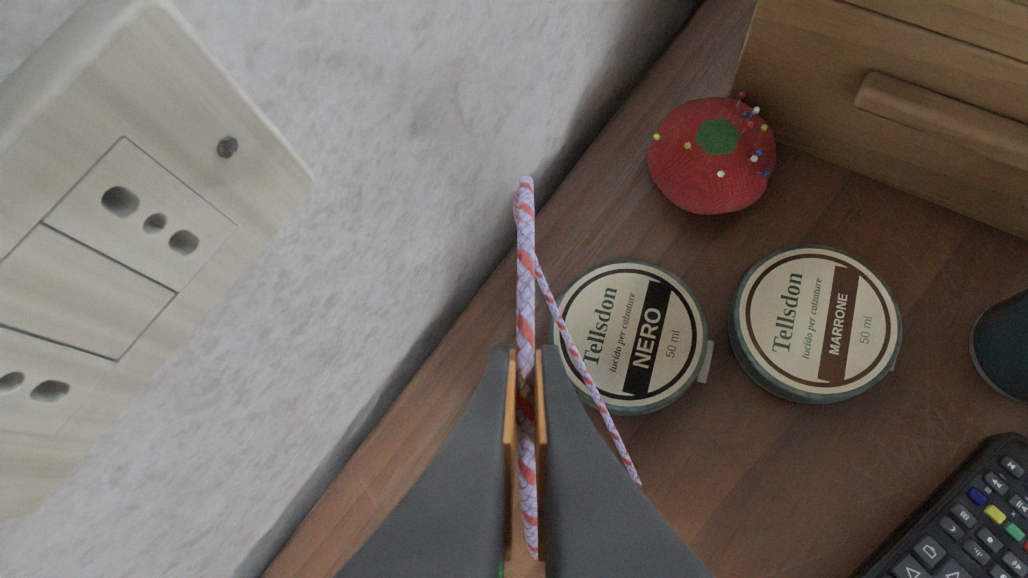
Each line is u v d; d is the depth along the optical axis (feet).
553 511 0.247
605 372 1.000
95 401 0.545
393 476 1.066
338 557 1.035
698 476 1.020
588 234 1.166
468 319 1.138
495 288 1.151
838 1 0.868
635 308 1.027
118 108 0.419
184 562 0.892
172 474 0.752
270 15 0.514
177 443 0.726
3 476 0.507
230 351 0.714
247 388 0.783
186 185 0.500
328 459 1.117
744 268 1.118
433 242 0.989
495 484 0.261
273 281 0.709
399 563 0.211
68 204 0.426
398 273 0.948
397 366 1.145
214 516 0.891
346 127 0.668
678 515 1.005
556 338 1.025
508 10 0.802
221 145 0.502
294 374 0.859
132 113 0.429
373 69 0.653
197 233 0.535
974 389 1.020
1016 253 1.080
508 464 0.303
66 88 0.387
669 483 1.021
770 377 0.975
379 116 0.704
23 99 0.378
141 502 0.731
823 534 0.977
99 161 0.429
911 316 1.065
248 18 0.499
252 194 0.564
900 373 1.039
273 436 0.905
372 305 0.936
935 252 1.094
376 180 0.767
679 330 1.010
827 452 1.012
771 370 0.977
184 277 0.550
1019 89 0.844
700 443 1.035
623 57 1.233
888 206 1.128
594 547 0.219
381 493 1.059
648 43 1.308
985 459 0.930
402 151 0.779
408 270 0.970
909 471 0.992
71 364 0.501
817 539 0.975
